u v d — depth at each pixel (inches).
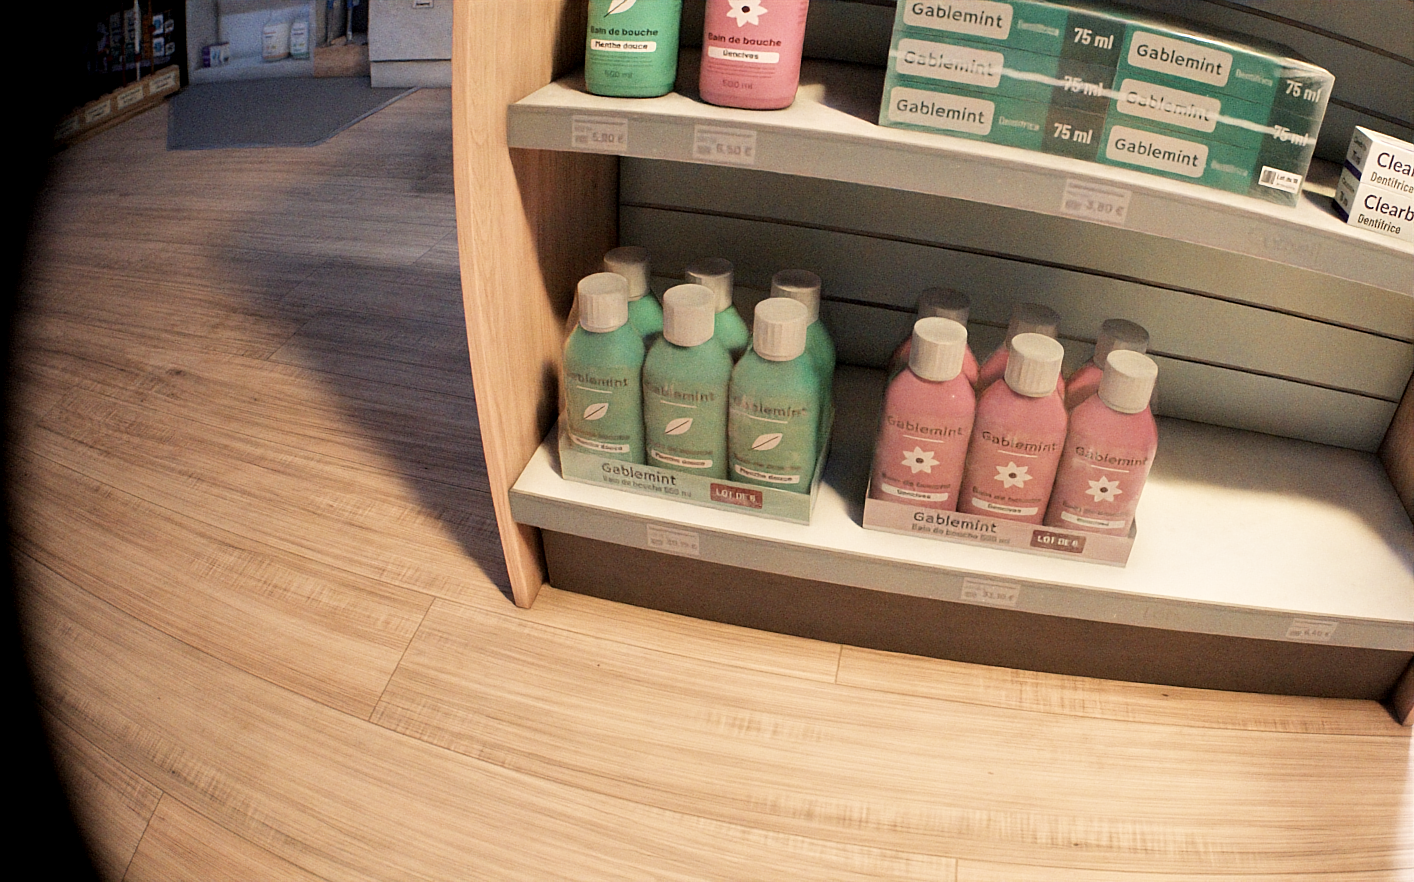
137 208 57.60
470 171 24.08
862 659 36.71
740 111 27.19
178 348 42.35
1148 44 26.17
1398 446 43.33
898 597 35.53
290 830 22.65
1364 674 38.22
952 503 33.66
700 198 38.19
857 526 33.84
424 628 32.21
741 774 30.89
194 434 36.76
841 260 39.93
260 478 35.93
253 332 45.72
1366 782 35.15
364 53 95.10
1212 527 37.71
